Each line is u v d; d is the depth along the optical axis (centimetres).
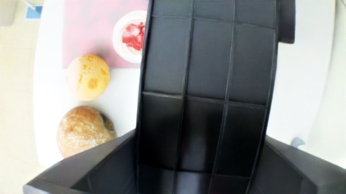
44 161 29.1
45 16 22.9
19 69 101.6
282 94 32.5
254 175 9.1
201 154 9.5
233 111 9.0
